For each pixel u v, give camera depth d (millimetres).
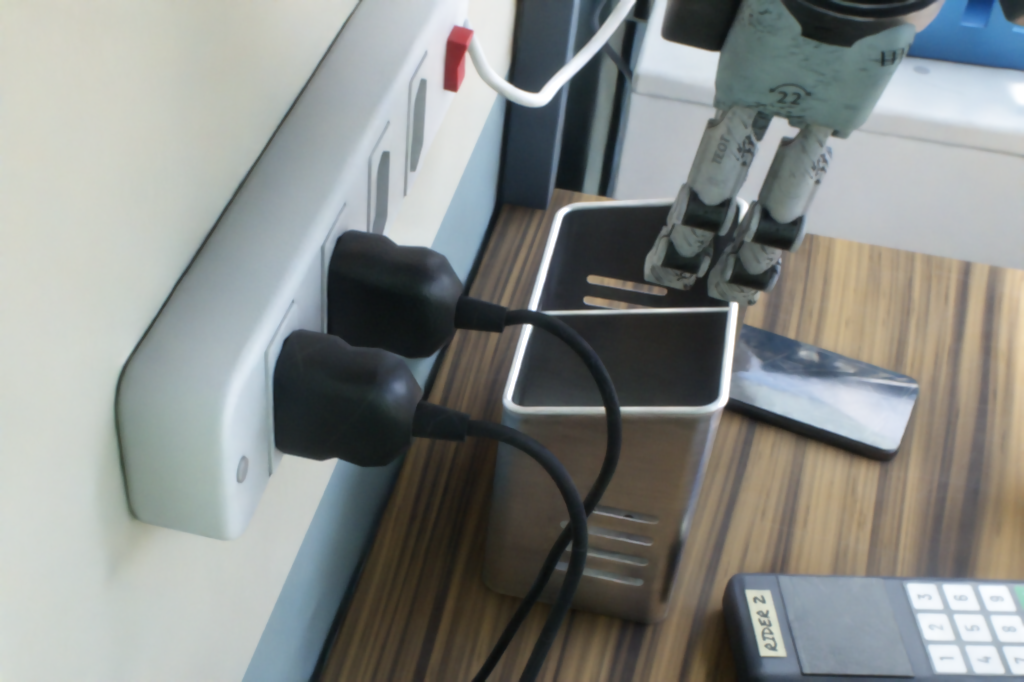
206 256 366
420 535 715
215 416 329
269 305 353
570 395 707
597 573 692
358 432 358
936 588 665
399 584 690
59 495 315
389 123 428
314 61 442
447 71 501
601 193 2128
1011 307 872
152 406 332
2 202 259
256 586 513
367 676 649
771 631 642
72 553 330
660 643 669
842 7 409
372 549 707
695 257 517
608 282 878
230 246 370
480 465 754
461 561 703
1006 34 975
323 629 660
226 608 478
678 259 518
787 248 492
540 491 633
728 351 603
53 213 281
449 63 499
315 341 357
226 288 357
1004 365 830
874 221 1009
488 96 813
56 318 293
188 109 343
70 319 300
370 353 356
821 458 766
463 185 792
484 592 688
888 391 796
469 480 745
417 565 700
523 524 650
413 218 664
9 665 307
